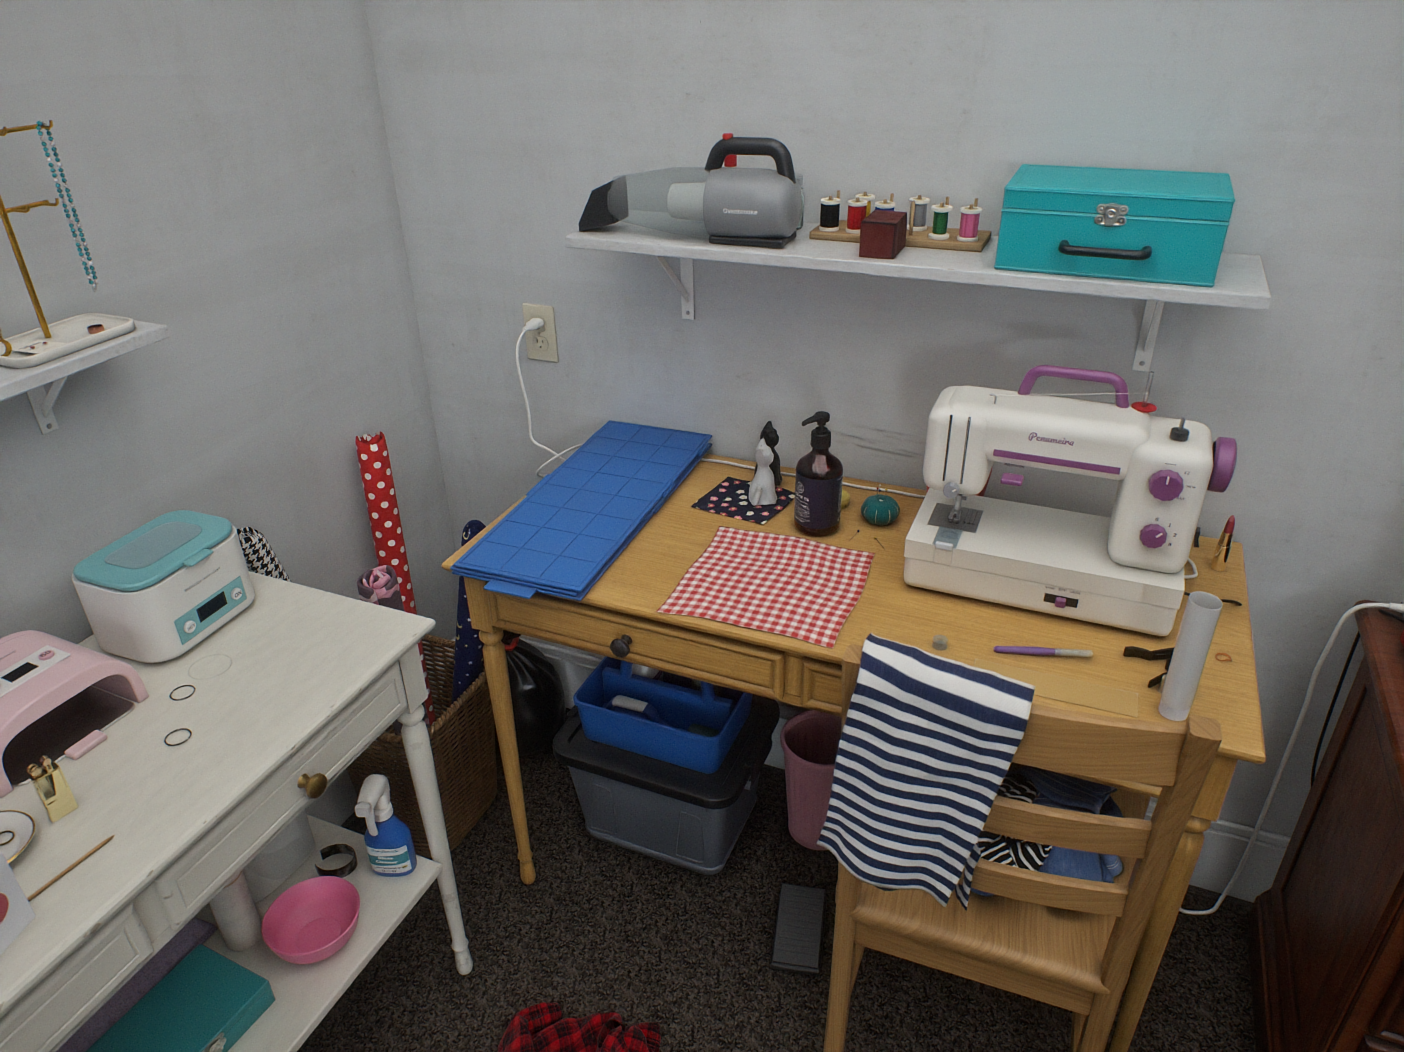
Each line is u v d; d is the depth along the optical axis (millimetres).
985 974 1304
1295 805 1736
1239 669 1261
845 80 1475
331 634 1374
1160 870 1069
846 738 1060
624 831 1958
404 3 1706
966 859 1075
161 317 1477
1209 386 1470
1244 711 1191
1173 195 1202
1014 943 1271
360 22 1736
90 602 1289
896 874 1123
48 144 1279
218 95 1499
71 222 1253
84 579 1274
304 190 1688
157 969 1422
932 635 1340
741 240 1464
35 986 922
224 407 1615
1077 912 1315
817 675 1358
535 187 1771
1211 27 1266
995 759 1006
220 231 1546
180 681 1290
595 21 1586
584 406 1956
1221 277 1270
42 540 1368
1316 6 1215
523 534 1562
